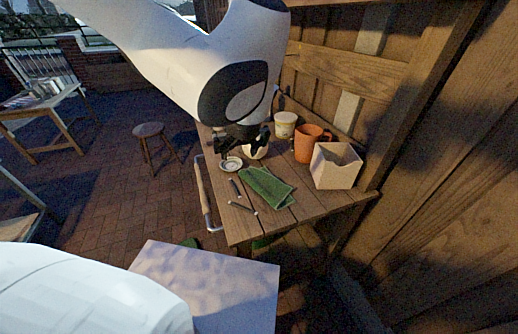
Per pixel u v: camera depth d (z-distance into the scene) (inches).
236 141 16.44
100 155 88.14
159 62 8.23
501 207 16.17
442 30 14.67
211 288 18.18
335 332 38.13
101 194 68.77
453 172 19.30
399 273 27.42
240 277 18.90
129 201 65.97
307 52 32.52
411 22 19.17
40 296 4.93
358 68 23.94
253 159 32.45
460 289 20.52
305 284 44.96
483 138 16.73
